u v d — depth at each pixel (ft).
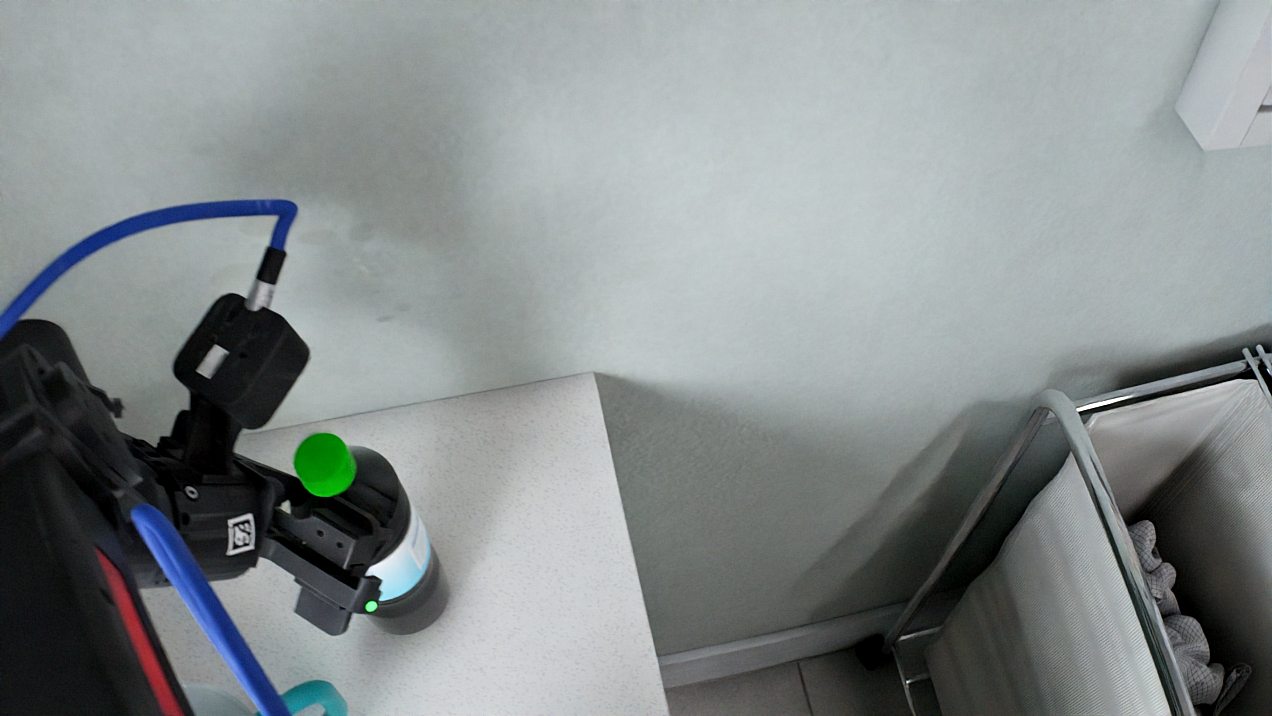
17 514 0.819
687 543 3.548
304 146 1.707
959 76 1.879
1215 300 2.888
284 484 1.760
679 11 1.635
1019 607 3.409
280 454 2.387
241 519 1.386
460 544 2.258
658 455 2.943
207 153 1.662
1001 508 3.983
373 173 1.802
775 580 4.081
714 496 3.261
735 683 5.025
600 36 1.649
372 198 1.855
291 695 1.730
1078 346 2.934
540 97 1.738
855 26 1.729
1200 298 2.854
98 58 1.428
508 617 2.164
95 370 2.083
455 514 2.298
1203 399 2.932
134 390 2.177
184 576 0.997
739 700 4.975
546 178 1.912
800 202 2.119
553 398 2.459
